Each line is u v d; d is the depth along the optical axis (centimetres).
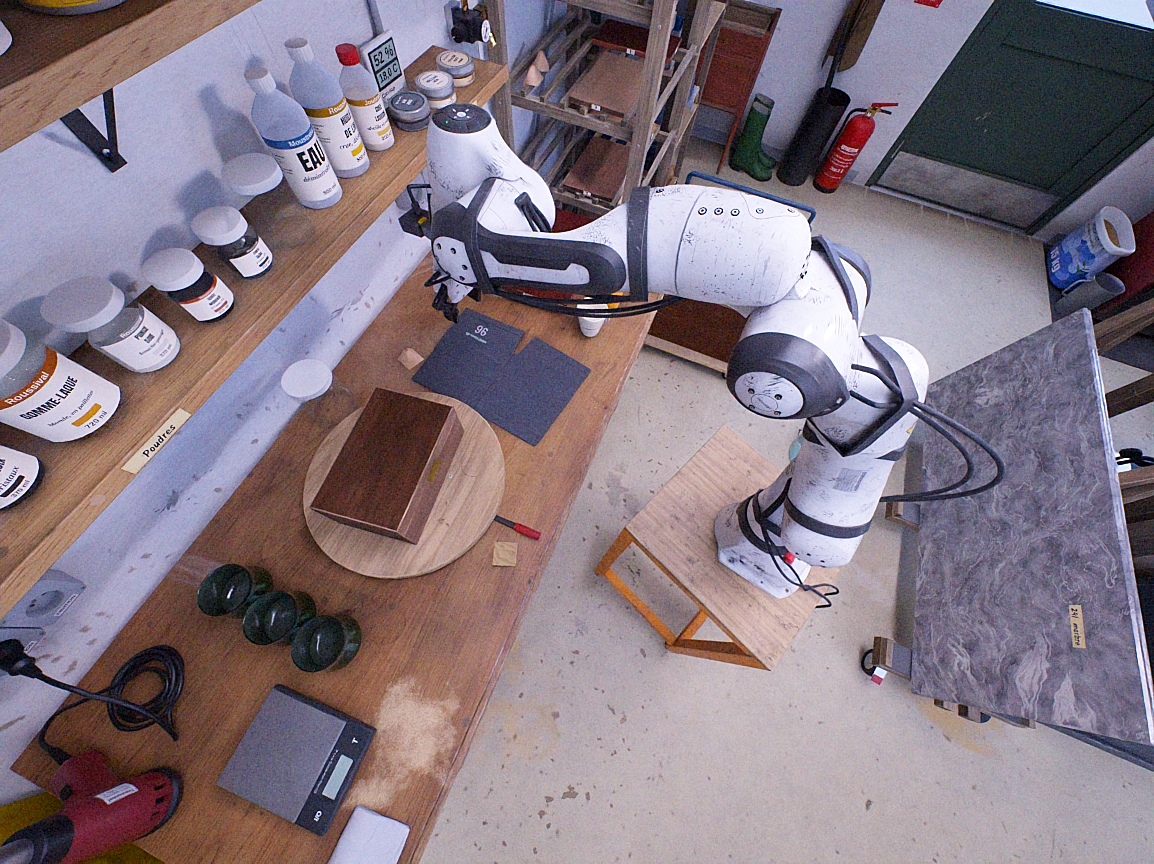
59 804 74.9
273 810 66.5
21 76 34.3
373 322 111.0
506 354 108.2
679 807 139.7
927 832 140.7
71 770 64.7
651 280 45.3
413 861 67.1
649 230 42.2
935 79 231.5
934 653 140.4
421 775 71.7
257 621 75.8
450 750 73.4
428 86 84.5
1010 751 151.9
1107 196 244.0
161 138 59.0
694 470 103.2
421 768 72.1
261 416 92.1
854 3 209.3
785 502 65.2
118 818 59.1
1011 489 140.5
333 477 73.4
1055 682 109.0
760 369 41.0
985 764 149.7
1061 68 213.8
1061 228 264.4
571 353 110.4
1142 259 225.7
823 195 280.2
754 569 92.4
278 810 66.5
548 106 122.8
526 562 87.5
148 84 55.7
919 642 146.8
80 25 39.4
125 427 54.3
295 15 68.9
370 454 75.5
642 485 186.7
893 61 231.9
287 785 67.8
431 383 103.4
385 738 73.6
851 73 242.4
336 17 75.2
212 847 66.4
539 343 110.3
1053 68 214.8
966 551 145.4
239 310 63.0
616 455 192.1
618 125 120.3
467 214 47.5
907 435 47.9
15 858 49.3
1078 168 240.9
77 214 54.0
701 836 136.9
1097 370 133.5
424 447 76.7
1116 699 97.8
